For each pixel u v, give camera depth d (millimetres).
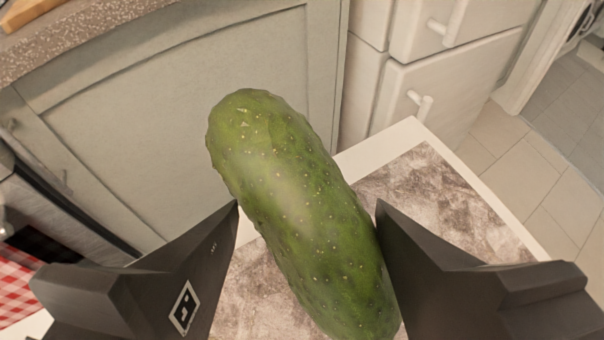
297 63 523
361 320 102
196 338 82
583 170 1154
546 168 1170
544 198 1074
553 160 1197
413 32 440
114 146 425
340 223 107
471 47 584
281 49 479
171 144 498
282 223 108
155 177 531
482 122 1351
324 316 109
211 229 96
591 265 867
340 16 479
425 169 346
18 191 309
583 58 1846
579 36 1657
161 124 454
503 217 303
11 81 222
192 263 82
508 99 1362
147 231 622
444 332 67
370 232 115
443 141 968
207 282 92
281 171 107
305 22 460
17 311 383
